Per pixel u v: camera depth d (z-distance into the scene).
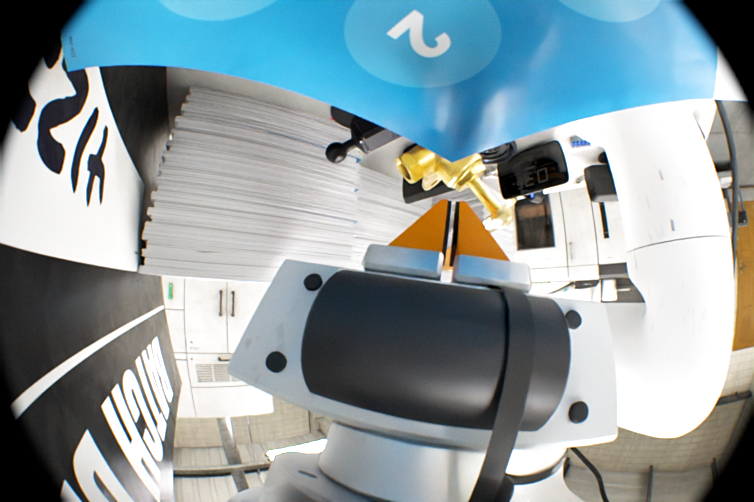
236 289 1.558
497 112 0.061
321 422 3.546
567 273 1.954
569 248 1.950
